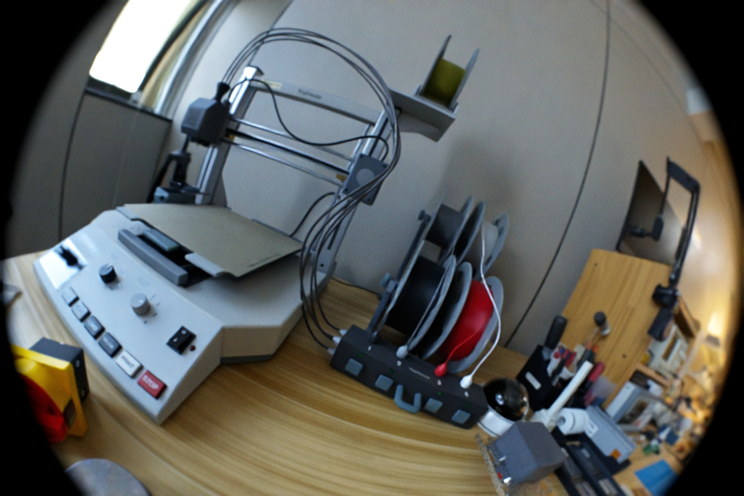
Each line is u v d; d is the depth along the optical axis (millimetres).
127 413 98
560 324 391
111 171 716
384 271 703
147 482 66
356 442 199
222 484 101
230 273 223
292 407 209
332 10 515
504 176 627
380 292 717
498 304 318
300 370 269
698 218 565
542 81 541
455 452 222
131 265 174
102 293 134
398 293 319
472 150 616
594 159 586
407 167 636
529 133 590
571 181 613
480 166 625
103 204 738
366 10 514
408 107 366
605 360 408
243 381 208
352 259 698
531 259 678
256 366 238
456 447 231
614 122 539
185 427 125
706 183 500
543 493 141
